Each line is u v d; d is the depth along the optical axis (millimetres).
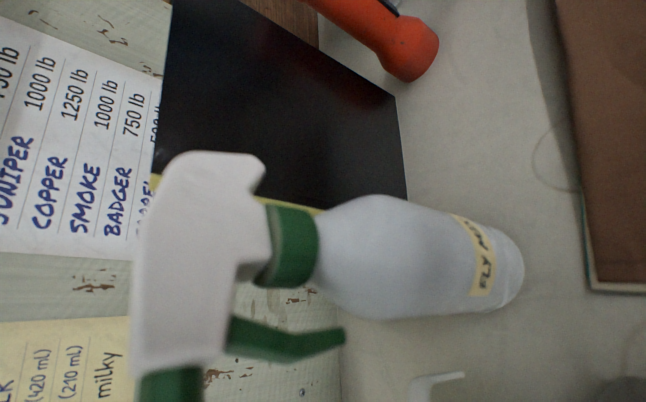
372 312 128
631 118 142
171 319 68
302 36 458
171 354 64
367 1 217
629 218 139
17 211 197
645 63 140
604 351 147
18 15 225
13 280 189
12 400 176
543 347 169
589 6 157
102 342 207
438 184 243
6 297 185
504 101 204
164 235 80
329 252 113
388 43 245
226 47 185
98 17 260
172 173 95
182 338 67
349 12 218
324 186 209
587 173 153
